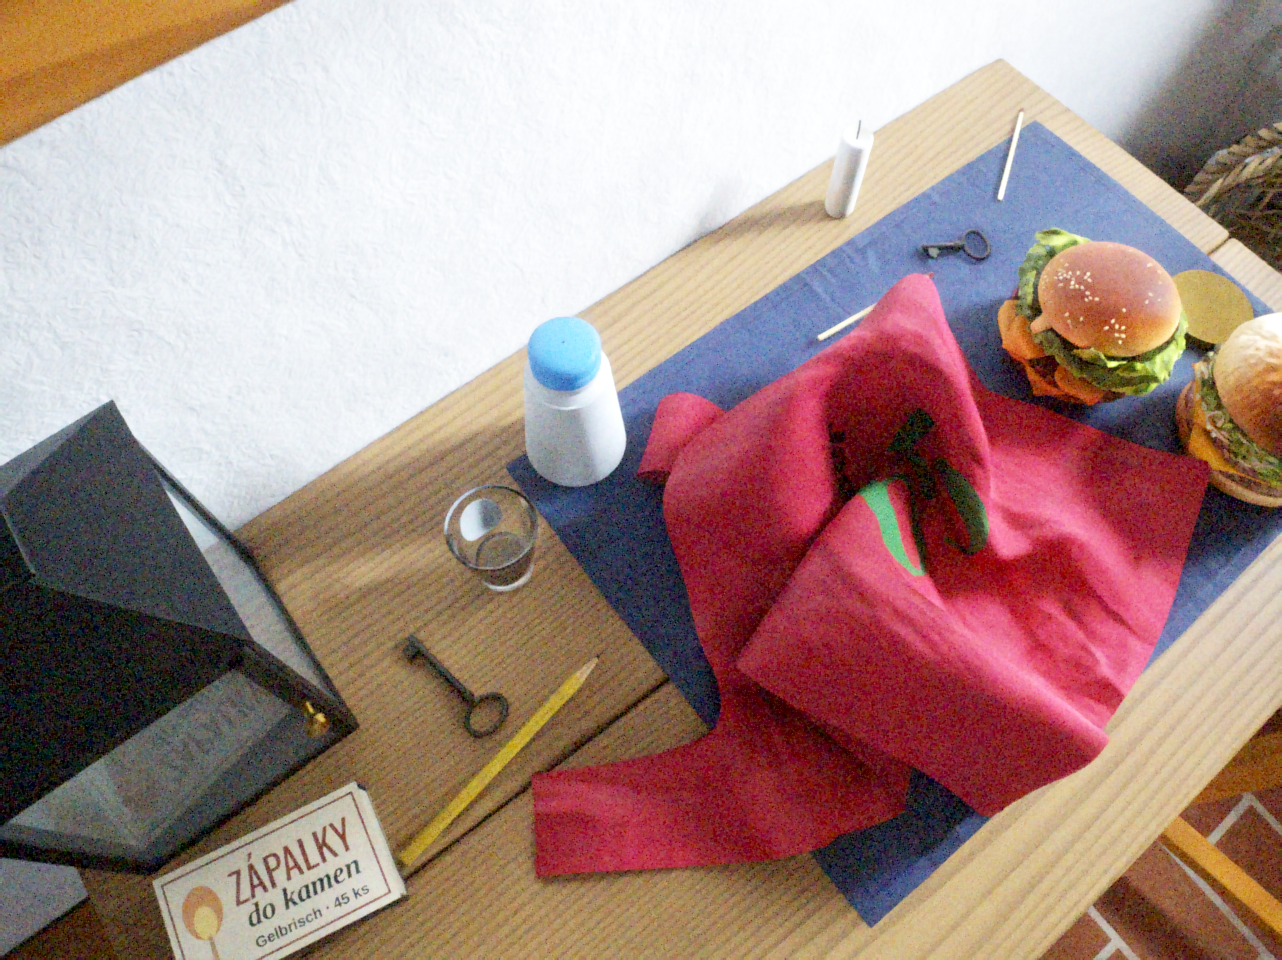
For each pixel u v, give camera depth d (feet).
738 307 2.048
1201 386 1.784
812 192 2.191
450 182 1.520
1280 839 4.190
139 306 1.303
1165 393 1.951
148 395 1.439
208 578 1.181
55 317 1.225
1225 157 3.063
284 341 1.548
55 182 1.086
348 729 1.594
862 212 2.165
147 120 1.105
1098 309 1.753
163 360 1.406
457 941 1.506
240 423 1.628
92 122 1.061
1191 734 1.645
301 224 1.385
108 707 1.096
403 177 1.446
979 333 2.016
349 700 1.677
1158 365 1.761
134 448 1.264
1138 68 3.190
